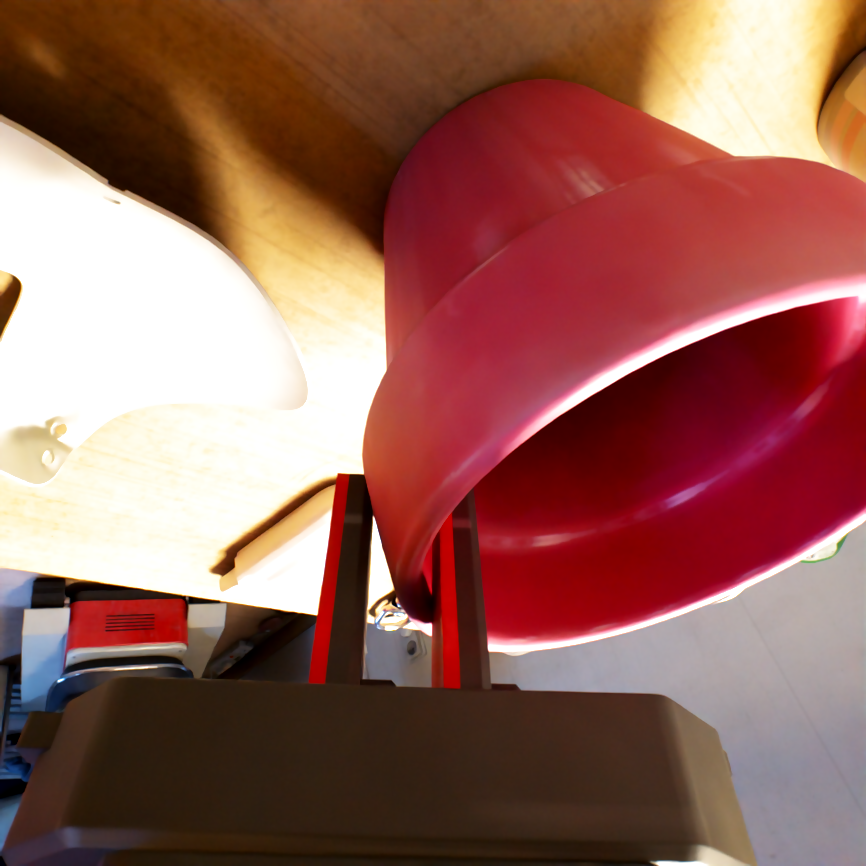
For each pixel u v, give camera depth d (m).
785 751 1.210
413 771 0.101
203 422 0.276
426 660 1.868
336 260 0.231
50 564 0.326
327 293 0.241
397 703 0.108
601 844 0.096
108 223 0.182
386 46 0.181
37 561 0.321
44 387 0.230
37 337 0.217
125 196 0.154
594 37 0.193
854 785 1.126
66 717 0.113
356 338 0.261
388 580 0.427
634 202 0.116
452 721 0.107
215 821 0.095
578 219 0.118
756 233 0.107
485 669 0.126
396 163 0.209
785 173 0.118
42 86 0.168
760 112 0.226
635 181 0.119
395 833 0.095
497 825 0.096
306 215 0.215
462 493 0.119
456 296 0.127
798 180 0.117
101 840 0.093
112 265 0.205
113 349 0.233
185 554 0.348
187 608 1.907
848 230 0.108
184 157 0.191
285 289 0.235
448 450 0.119
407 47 0.183
